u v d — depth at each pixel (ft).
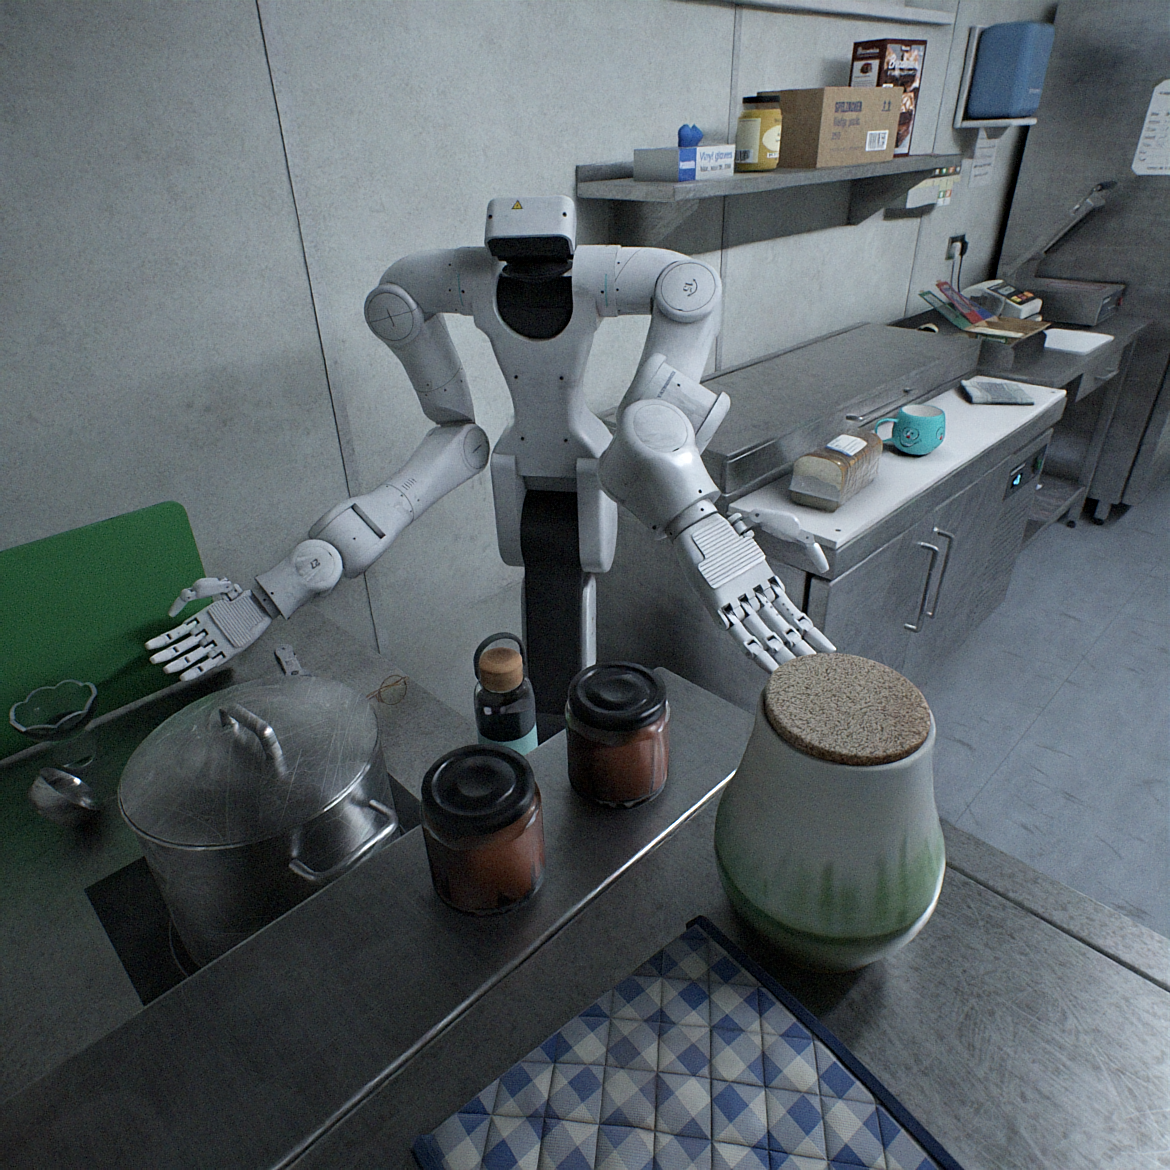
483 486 6.072
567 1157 1.115
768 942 1.396
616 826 1.752
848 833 1.231
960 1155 1.177
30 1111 1.274
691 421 2.589
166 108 3.814
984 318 8.954
